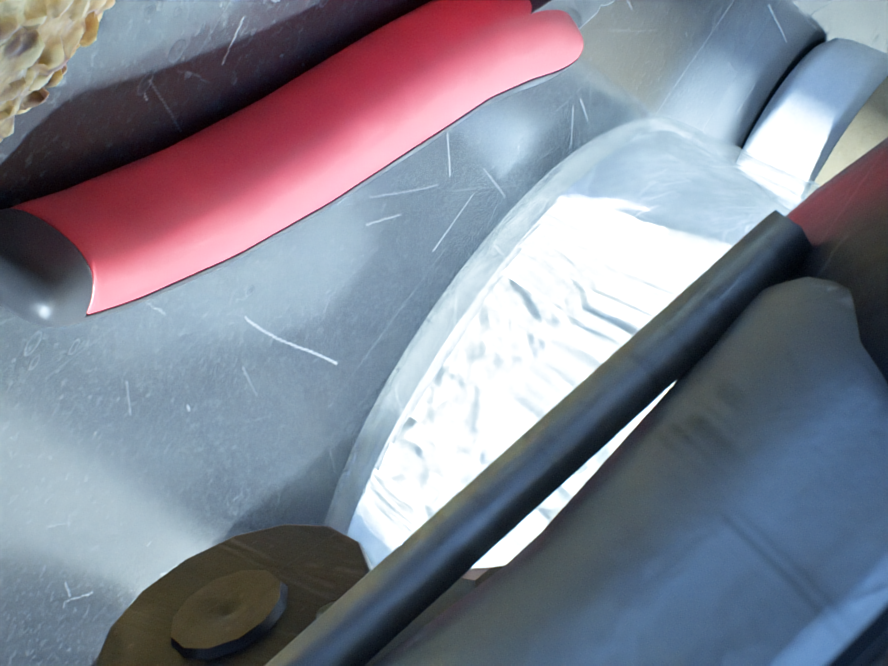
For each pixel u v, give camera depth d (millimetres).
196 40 187
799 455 56
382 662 59
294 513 282
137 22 177
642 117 317
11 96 101
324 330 254
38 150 175
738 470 57
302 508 284
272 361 245
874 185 59
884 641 53
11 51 99
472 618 57
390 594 59
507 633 56
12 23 97
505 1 225
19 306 167
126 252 174
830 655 53
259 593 94
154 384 221
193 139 192
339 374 267
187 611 95
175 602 97
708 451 57
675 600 55
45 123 174
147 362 216
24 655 231
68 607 234
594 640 55
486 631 56
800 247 63
